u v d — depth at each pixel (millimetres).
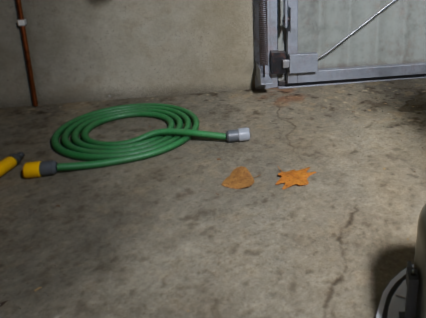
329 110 1401
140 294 673
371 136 1233
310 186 978
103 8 1332
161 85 1450
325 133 1239
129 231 809
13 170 989
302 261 754
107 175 986
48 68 1326
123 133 1186
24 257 736
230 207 892
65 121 1242
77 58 1345
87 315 633
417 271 605
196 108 1371
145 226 825
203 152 1105
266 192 948
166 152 1094
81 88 1372
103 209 868
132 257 746
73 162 993
